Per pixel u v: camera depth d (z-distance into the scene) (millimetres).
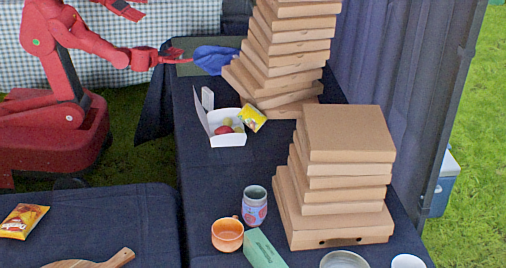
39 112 3051
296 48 2504
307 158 1953
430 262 1986
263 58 2539
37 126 3100
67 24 2598
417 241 2058
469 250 3050
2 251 1946
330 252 1903
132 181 3346
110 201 2147
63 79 2981
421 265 1883
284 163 2360
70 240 1993
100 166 3463
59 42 2647
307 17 2480
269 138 2487
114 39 3616
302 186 1992
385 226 1983
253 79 2587
